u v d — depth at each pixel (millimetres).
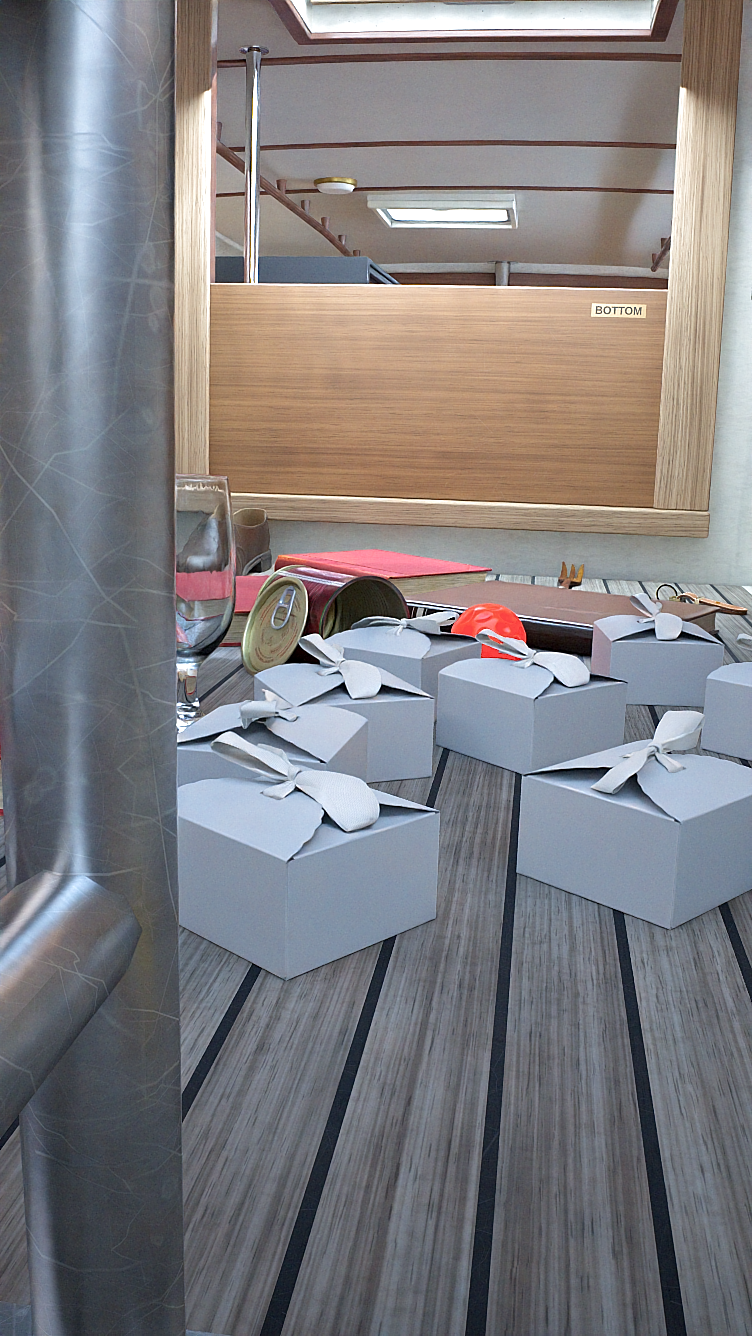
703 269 1594
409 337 1685
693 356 1619
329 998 458
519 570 1743
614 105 2801
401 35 2292
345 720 658
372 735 722
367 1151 362
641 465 1674
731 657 1151
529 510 1675
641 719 902
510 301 1655
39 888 199
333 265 2639
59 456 190
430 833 520
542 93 2724
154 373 195
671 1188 346
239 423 1745
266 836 477
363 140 3258
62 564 194
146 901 211
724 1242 323
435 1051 421
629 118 2917
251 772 602
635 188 3829
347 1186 345
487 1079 404
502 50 2404
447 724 804
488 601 1262
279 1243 319
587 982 476
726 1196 343
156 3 184
